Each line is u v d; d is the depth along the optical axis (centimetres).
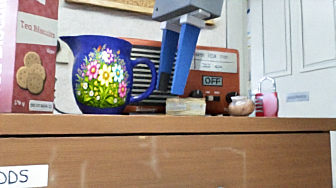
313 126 41.5
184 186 32.8
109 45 39.4
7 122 26.1
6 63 29.5
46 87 34.6
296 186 39.5
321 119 42.3
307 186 40.3
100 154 29.3
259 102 50.4
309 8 167.6
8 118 26.2
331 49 152.5
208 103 57.5
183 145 33.2
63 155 27.9
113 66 39.0
